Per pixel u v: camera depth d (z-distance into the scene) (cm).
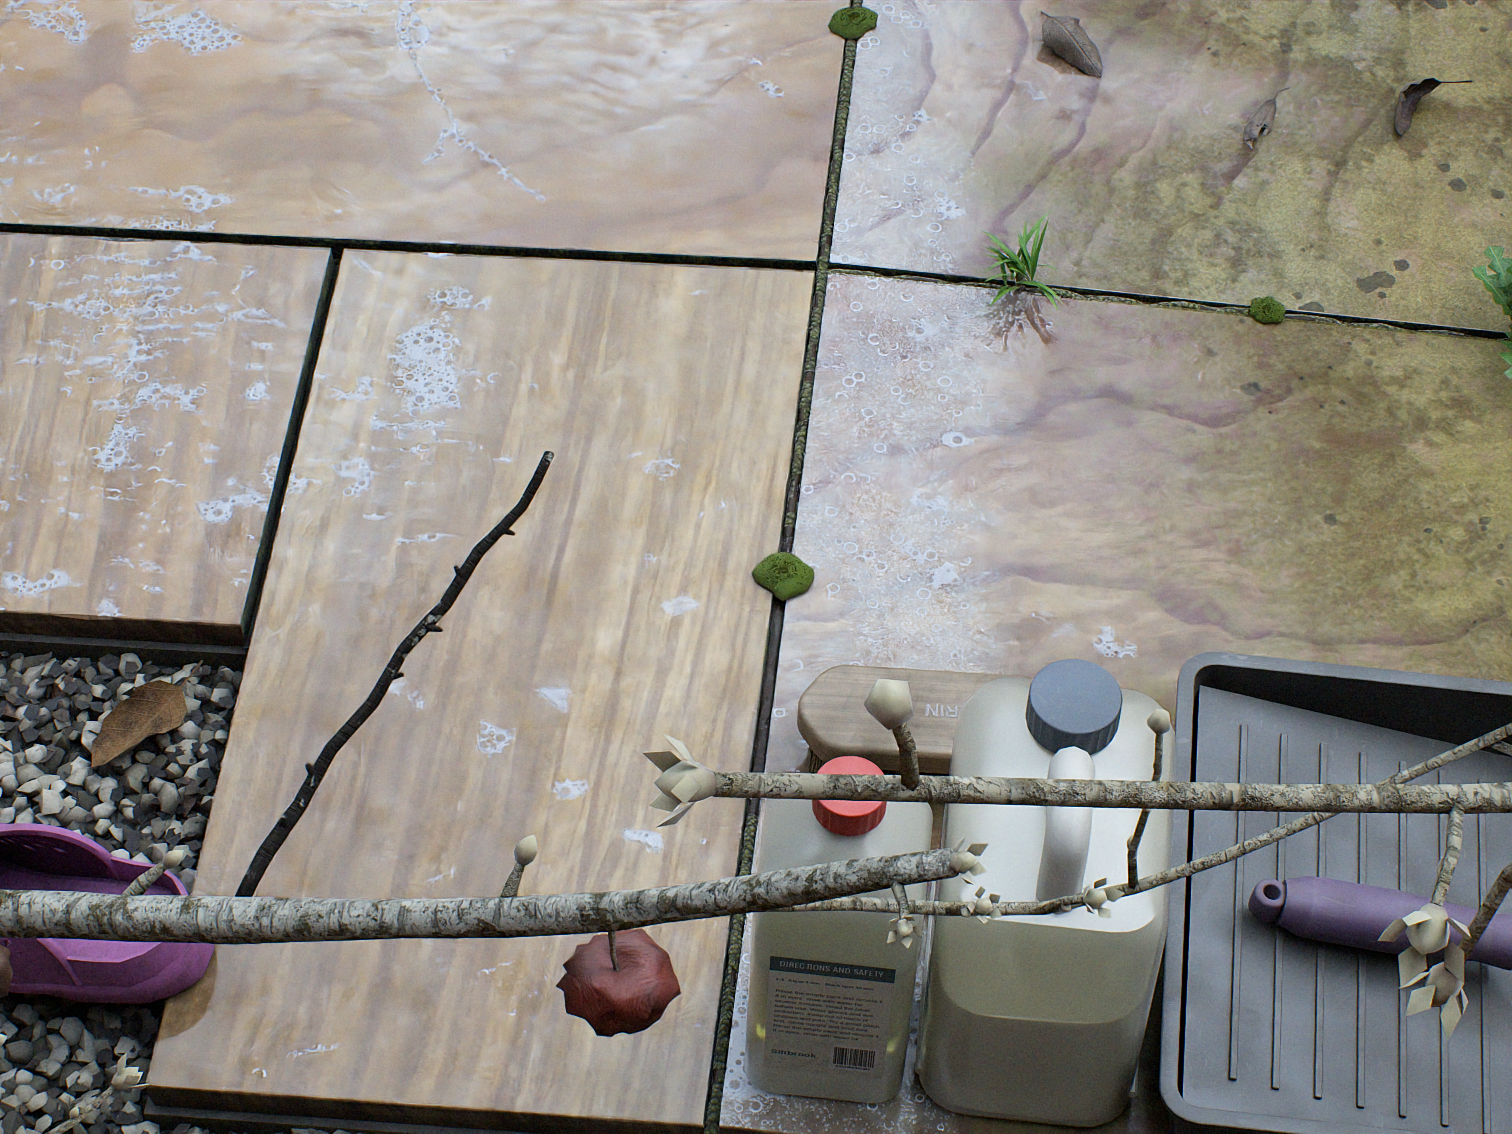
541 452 216.7
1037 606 209.4
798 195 228.5
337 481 216.1
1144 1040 192.2
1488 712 199.9
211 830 201.1
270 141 233.6
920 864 116.1
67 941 194.9
